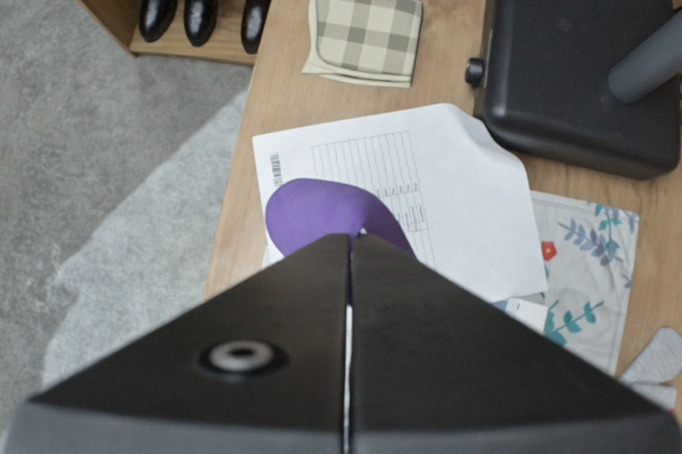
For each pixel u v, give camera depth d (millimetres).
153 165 1432
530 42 418
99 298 1400
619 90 400
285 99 507
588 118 410
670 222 483
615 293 476
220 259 494
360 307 59
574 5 421
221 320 53
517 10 422
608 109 410
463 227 487
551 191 490
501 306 479
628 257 479
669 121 408
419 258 486
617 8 420
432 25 511
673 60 316
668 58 318
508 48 420
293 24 515
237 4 1400
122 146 1441
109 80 1464
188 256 1403
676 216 483
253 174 501
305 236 190
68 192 1434
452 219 488
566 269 481
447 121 495
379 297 63
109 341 1387
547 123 413
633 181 488
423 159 495
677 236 481
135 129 1445
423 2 514
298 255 90
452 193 491
